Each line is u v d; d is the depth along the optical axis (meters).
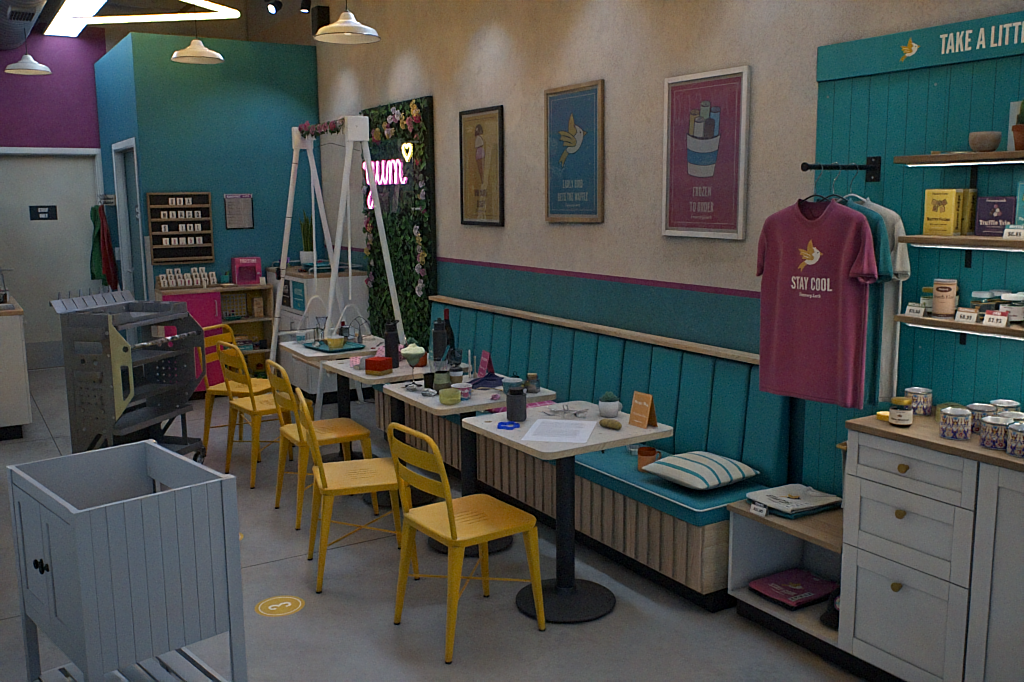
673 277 4.397
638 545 3.966
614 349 4.688
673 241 4.374
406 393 4.274
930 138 3.172
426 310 6.537
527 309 5.529
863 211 3.165
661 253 4.454
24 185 8.897
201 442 5.756
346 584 3.993
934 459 2.798
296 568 4.172
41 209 8.996
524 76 5.329
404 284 6.827
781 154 3.771
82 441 5.227
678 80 4.212
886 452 2.950
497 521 3.467
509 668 3.268
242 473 5.623
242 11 9.668
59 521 2.522
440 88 6.208
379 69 7.009
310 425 3.803
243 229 7.959
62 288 9.184
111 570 2.504
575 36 4.881
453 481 5.420
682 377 4.260
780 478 3.822
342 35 5.203
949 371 3.191
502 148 5.587
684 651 3.375
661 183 4.409
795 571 3.727
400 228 6.861
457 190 6.135
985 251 3.041
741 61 3.909
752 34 3.844
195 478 2.857
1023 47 2.864
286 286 7.655
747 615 3.625
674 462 3.837
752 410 3.894
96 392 5.146
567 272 5.140
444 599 3.834
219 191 7.814
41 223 9.014
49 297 9.134
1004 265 2.991
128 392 5.540
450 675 3.225
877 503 2.996
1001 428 2.678
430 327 6.436
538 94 5.224
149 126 7.463
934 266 3.203
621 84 4.595
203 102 7.655
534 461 4.626
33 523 2.734
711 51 4.052
